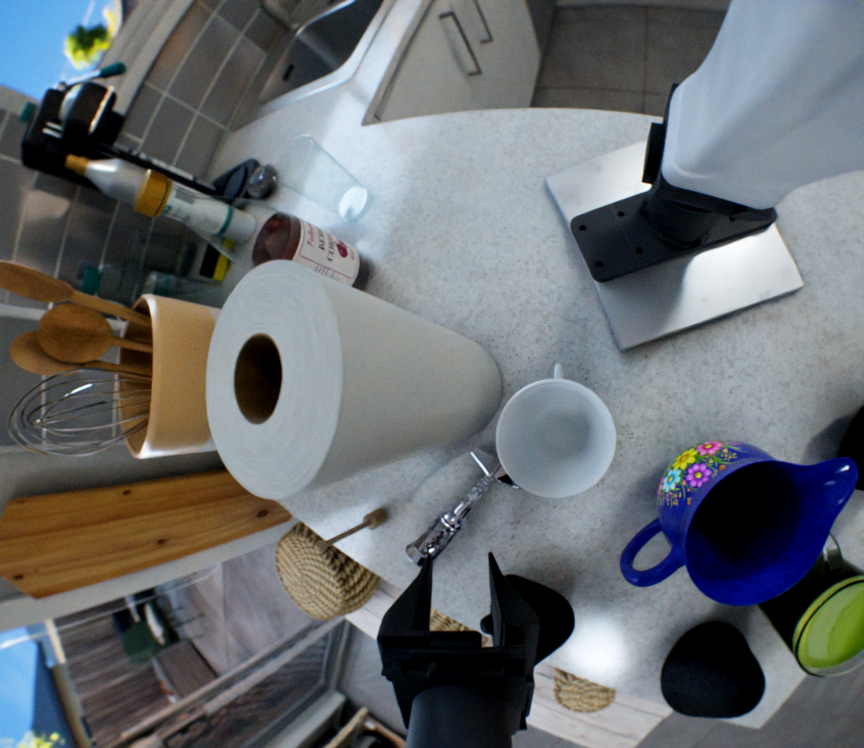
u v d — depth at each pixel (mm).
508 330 314
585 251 261
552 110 290
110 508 340
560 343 290
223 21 489
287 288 125
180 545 464
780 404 194
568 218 277
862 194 137
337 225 426
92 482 332
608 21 948
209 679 2356
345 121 440
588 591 264
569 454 271
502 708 121
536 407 276
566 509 281
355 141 424
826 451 168
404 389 146
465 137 340
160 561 427
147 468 417
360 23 564
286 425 121
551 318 295
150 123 497
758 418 204
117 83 383
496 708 118
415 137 374
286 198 491
